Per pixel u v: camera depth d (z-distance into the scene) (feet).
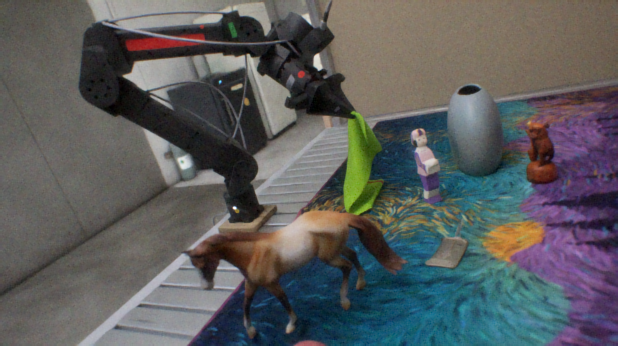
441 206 2.129
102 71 2.047
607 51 3.292
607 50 3.289
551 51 3.444
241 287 1.936
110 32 1.998
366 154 2.326
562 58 3.433
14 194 9.427
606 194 1.833
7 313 8.144
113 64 2.048
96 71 2.040
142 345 1.738
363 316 1.521
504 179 2.220
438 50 3.801
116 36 2.073
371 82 4.195
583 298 1.329
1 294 9.054
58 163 10.351
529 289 1.426
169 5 14.125
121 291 7.679
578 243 1.580
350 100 4.375
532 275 1.486
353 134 2.284
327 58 4.178
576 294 1.351
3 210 9.209
